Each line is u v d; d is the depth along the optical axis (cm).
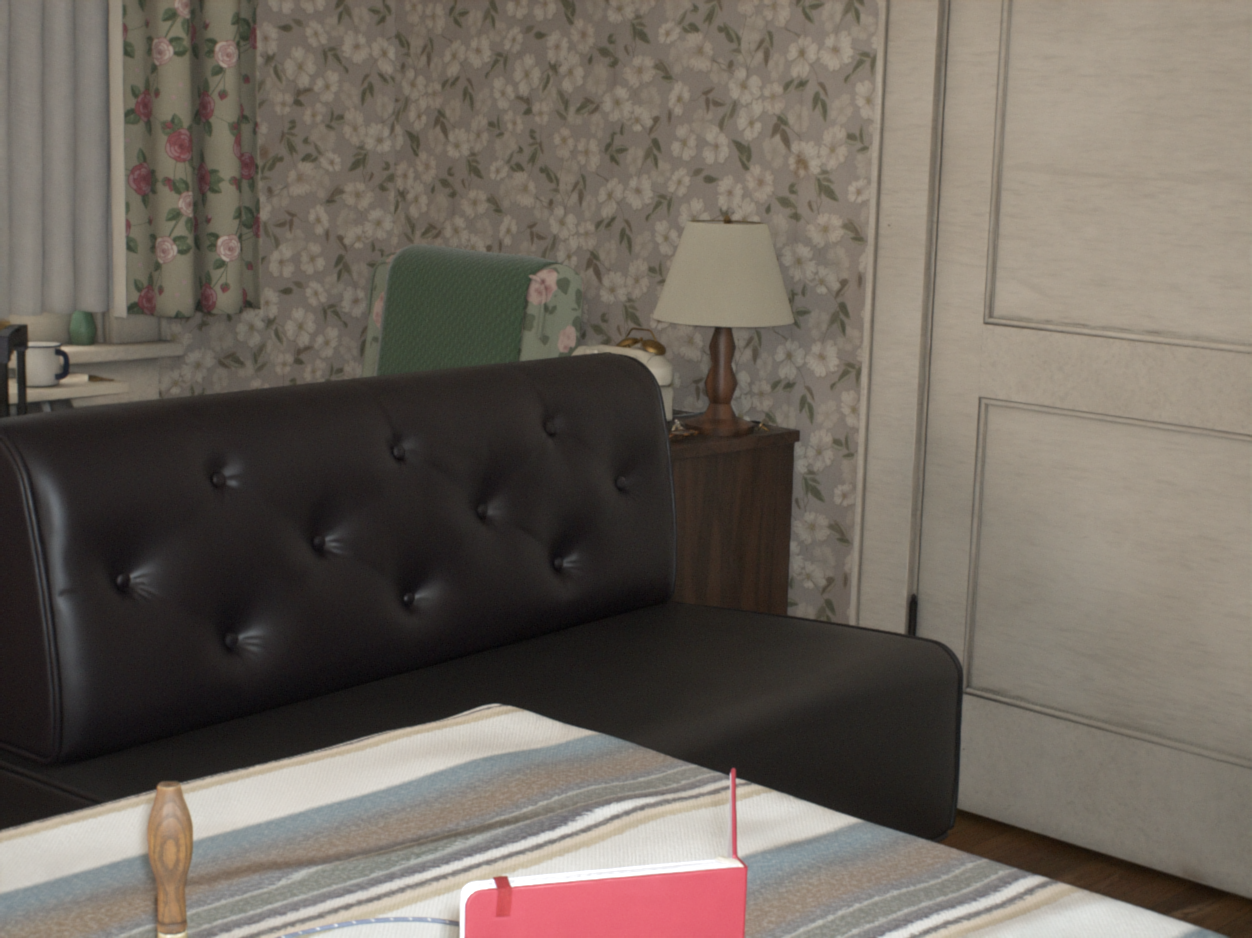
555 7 396.7
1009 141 328.8
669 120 378.9
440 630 268.8
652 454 304.4
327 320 429.5
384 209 436.2
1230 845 313.6
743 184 367.9
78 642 225.4
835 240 354.6
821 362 359.8
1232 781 312.2
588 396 294.1
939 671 279.6
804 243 359.5
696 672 263.3
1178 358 310.7
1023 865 327.6
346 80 423.9
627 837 152.5
